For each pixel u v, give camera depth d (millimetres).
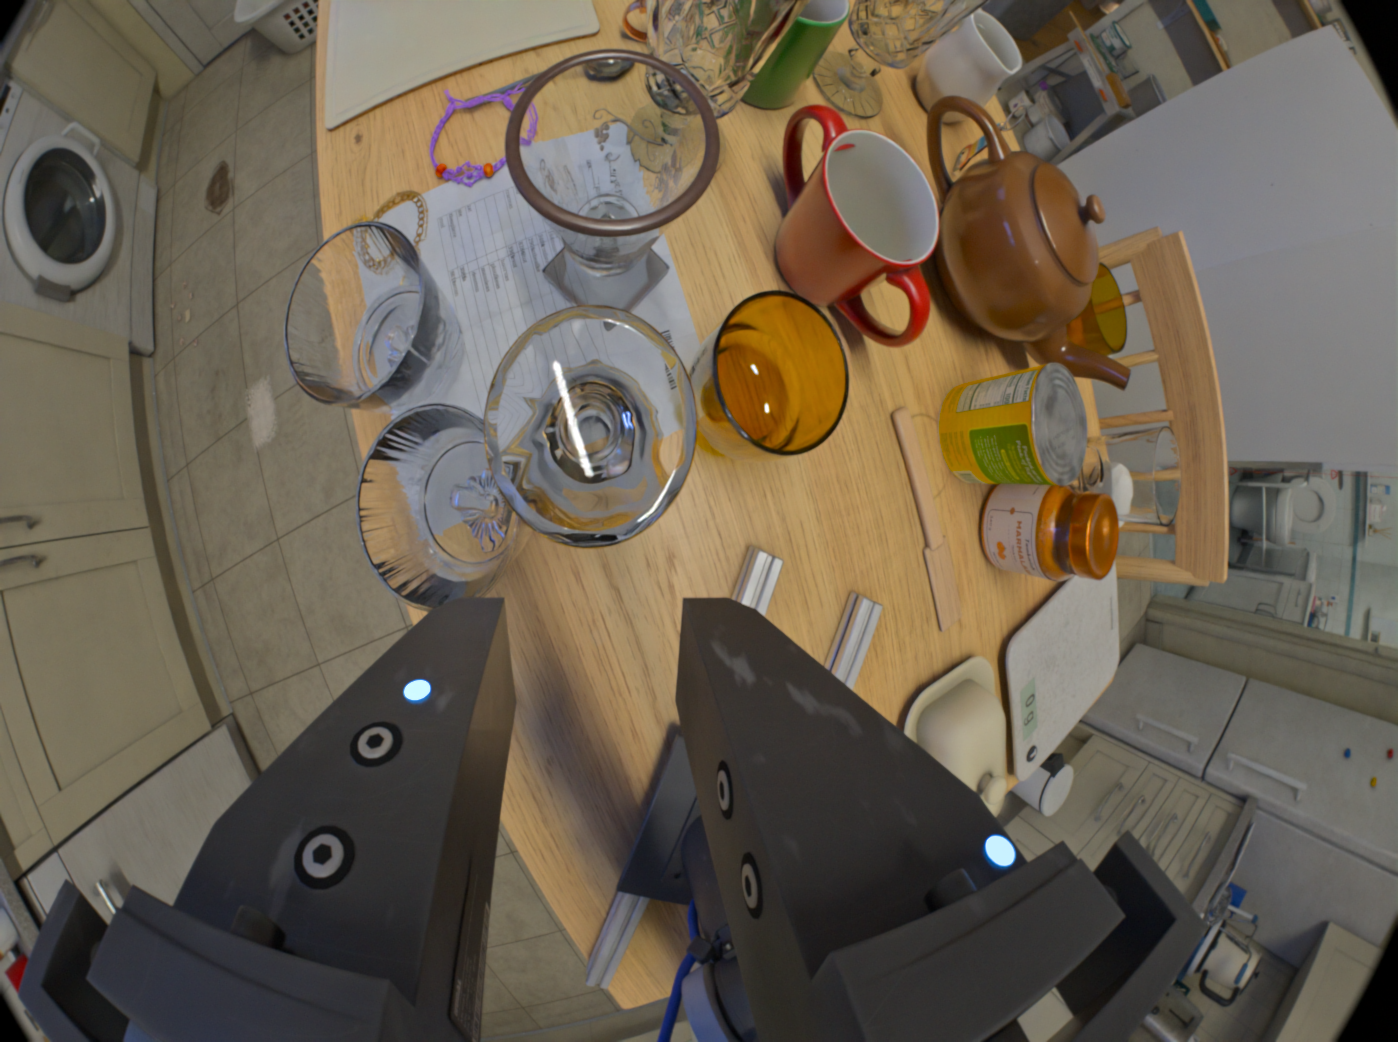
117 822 339
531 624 292
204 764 650
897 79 319
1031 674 358
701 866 250
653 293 293
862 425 326
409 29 235
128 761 431
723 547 312
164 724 571
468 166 256
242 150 758
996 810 317
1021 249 232
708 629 88
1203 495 319
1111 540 251
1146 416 380
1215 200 326
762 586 300
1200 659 1203
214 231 767
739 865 55
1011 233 233
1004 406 265
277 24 606
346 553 928
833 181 266
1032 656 357
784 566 321
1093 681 386
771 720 67
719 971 180
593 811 307
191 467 810
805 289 296
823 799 53
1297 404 296
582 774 304
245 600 869
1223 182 305
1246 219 265
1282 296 242
